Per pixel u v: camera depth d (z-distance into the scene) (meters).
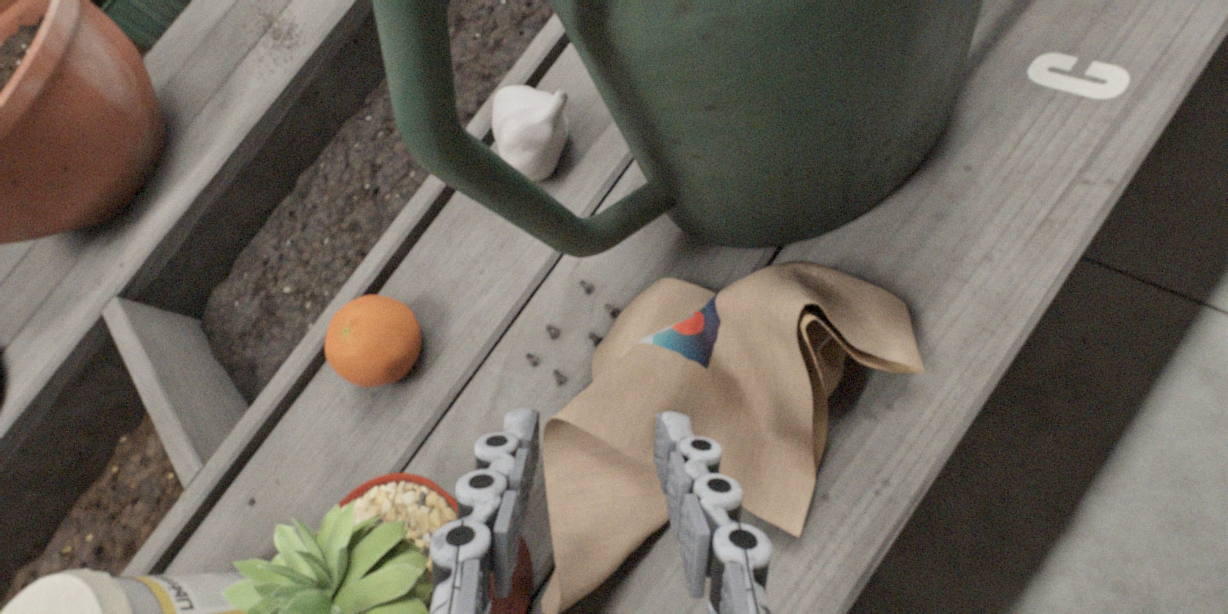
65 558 0.599
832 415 0.270
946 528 0.952
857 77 0.200
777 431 0.265
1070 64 0.285
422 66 0.157
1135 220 1.007
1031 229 0.266
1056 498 0.910
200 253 0.594
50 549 0.608
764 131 0.215
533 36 0.580
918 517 0.973
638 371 0.274
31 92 0.484
